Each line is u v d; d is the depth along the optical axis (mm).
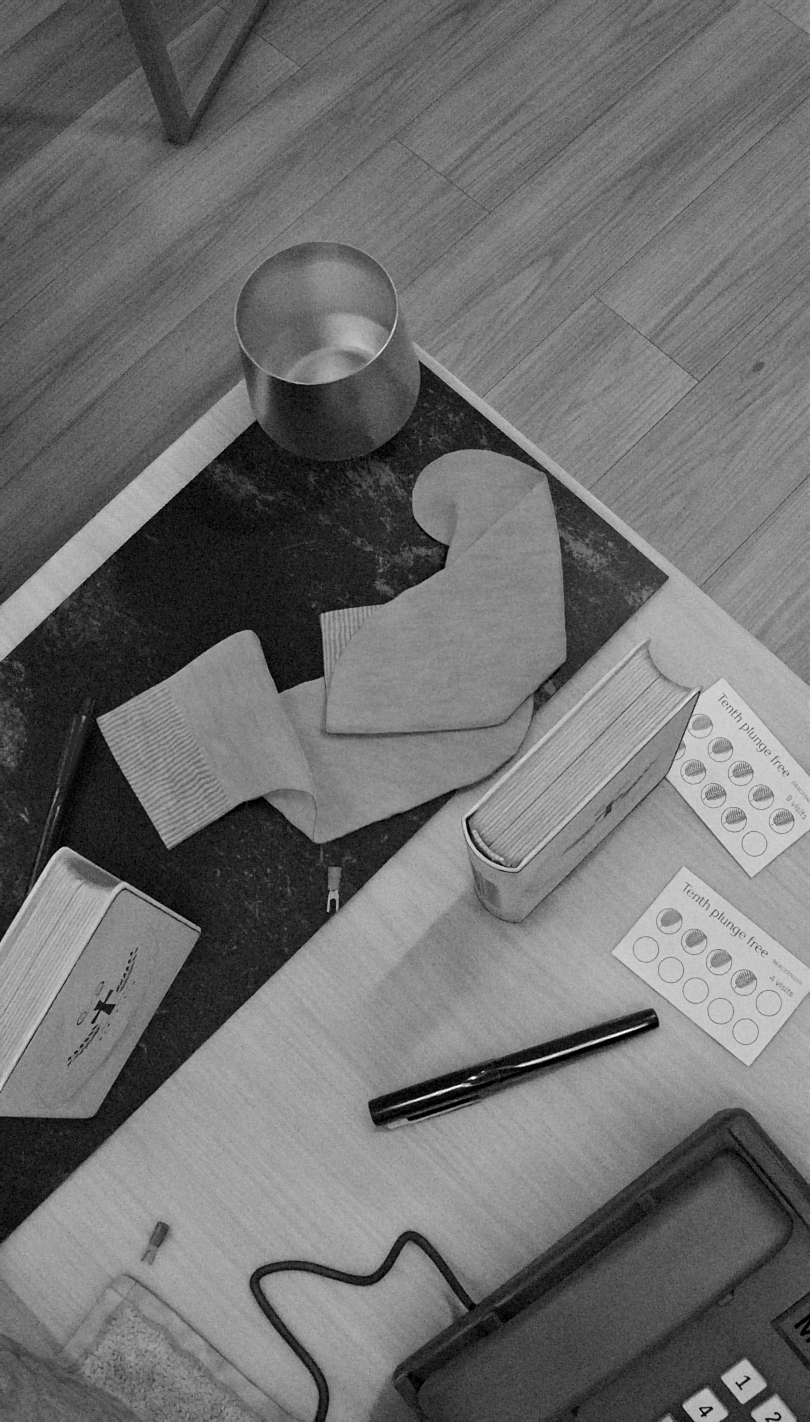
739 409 1623
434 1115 716
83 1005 625
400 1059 729
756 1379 626
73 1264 713
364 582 789
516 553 775
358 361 811
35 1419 585
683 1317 607
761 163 1702
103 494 1649
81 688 785
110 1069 711
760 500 1594
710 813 748
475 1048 728
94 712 781
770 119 1717
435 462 799
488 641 768
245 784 755
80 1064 662
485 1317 651
